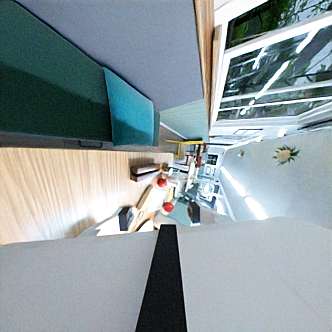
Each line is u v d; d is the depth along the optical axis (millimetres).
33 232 149
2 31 205
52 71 281
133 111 482
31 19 232
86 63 347
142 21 268
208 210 77
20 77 237
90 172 209
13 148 120
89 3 233
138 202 401
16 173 125
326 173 986
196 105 844
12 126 242
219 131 1778
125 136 482
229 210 3530
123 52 357
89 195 216
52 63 278
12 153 120
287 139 1622
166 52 356
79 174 191
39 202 149
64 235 188
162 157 526
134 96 473
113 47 340
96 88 392
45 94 279
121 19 264
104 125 451
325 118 811
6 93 226
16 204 130
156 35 302
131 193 348
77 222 204
